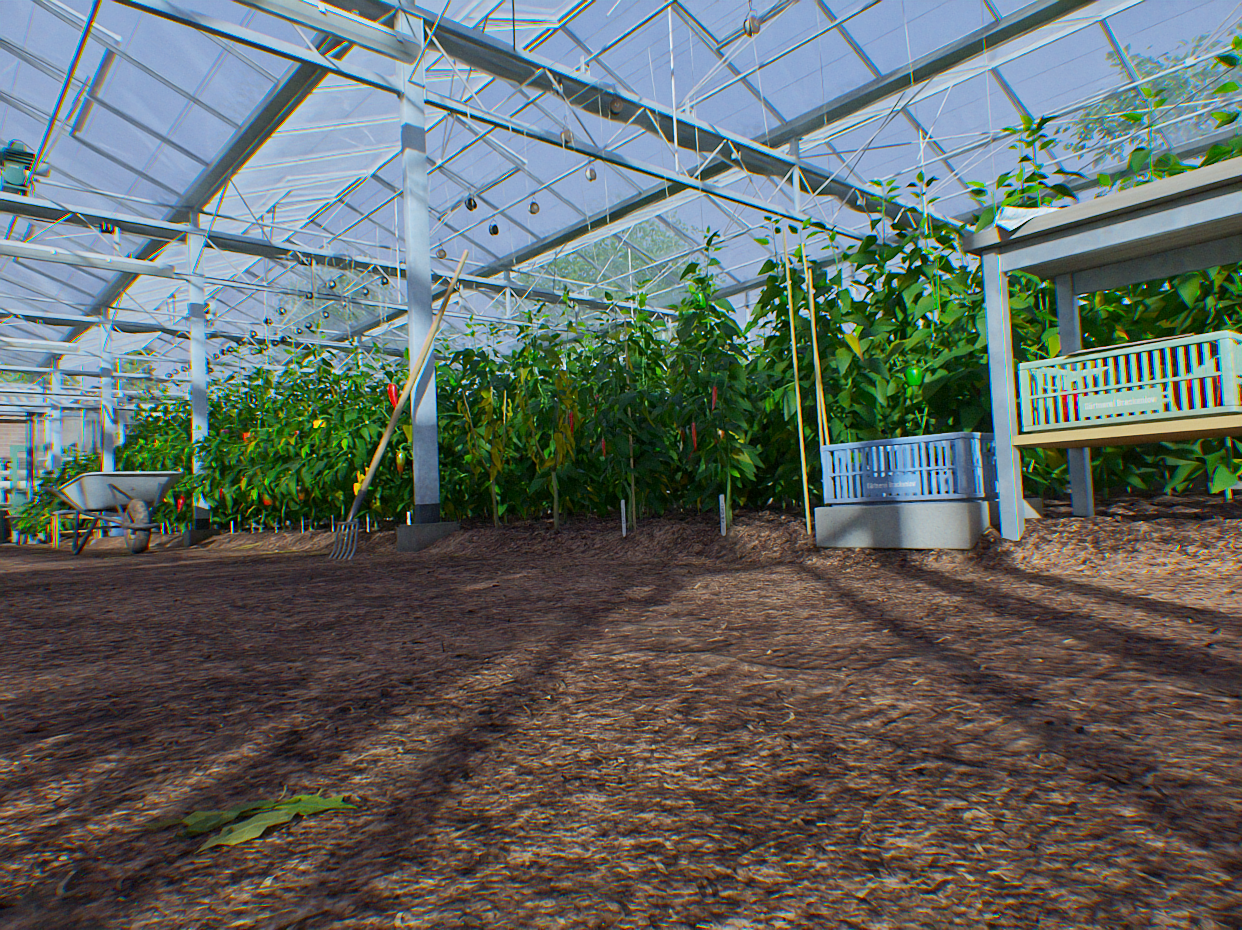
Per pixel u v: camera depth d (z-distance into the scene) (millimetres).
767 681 807
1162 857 403
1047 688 728
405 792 539
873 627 1099
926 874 393
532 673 894
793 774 535
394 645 1139
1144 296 4381
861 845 427
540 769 566
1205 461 4210
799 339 4242
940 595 1390
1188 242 1992
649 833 453
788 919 355
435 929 355
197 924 380
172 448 7493
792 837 439
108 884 430
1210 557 1598
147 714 796
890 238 9151
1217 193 1628
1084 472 2181
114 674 1037
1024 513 2130
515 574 2287
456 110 4334
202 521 7047
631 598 1552
